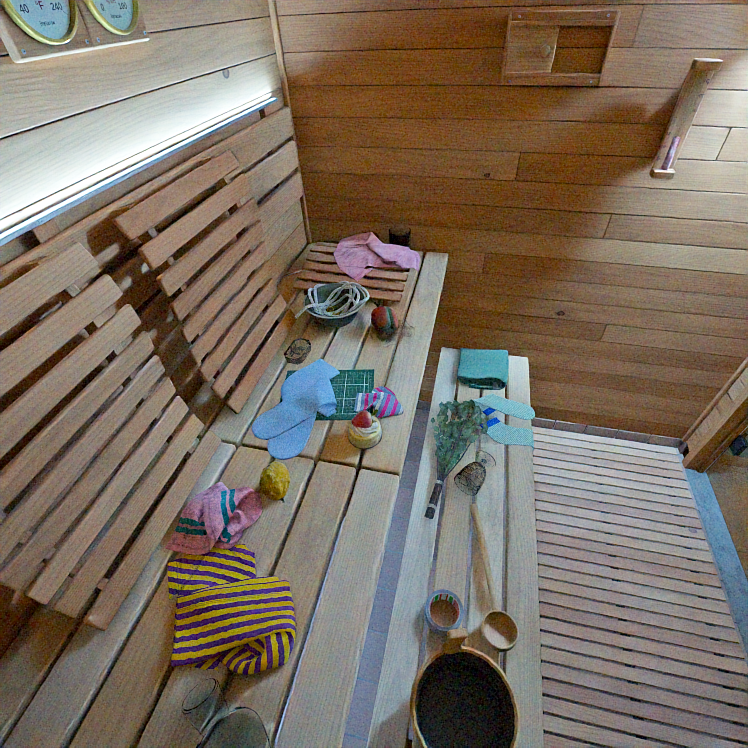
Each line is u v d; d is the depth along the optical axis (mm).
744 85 1035
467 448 1442
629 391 1819
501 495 1325
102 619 648
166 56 817
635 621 1447
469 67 1152
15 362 512
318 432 952
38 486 559
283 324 1192
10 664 631
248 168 1171
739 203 1221
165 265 771
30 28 541
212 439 902
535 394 1965
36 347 536
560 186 1312
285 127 1272
